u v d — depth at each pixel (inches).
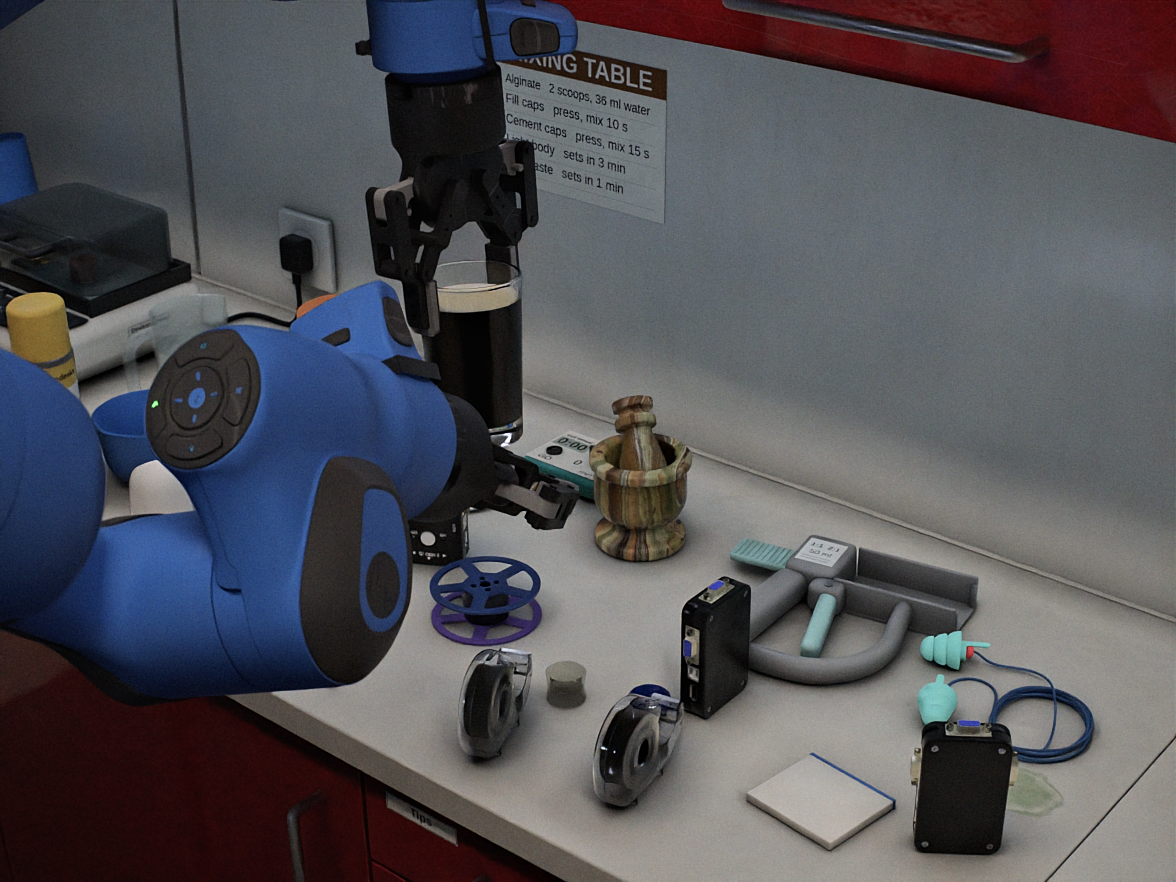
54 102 92.12
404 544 36.71
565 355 74.64
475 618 60.63
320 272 82.27
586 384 74.45
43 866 75.11
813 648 57.94
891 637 58.03
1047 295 59.31
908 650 59.17
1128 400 58.69
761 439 69.47
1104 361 58.78
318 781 58.42
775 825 51.34
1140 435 58.85
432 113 45.70
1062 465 61.21
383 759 54.71
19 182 90.34
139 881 69.57
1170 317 56.67
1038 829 50.86
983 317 61.22
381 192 45.94
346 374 36.57
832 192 63.41
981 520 64.18
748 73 63.91
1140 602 61.03
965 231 60.49
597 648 59.57
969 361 62.20
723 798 52.48
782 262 65.89
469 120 45.93
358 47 46.39
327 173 80.20
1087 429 60.08
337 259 81.78
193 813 64.67
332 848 59.34
